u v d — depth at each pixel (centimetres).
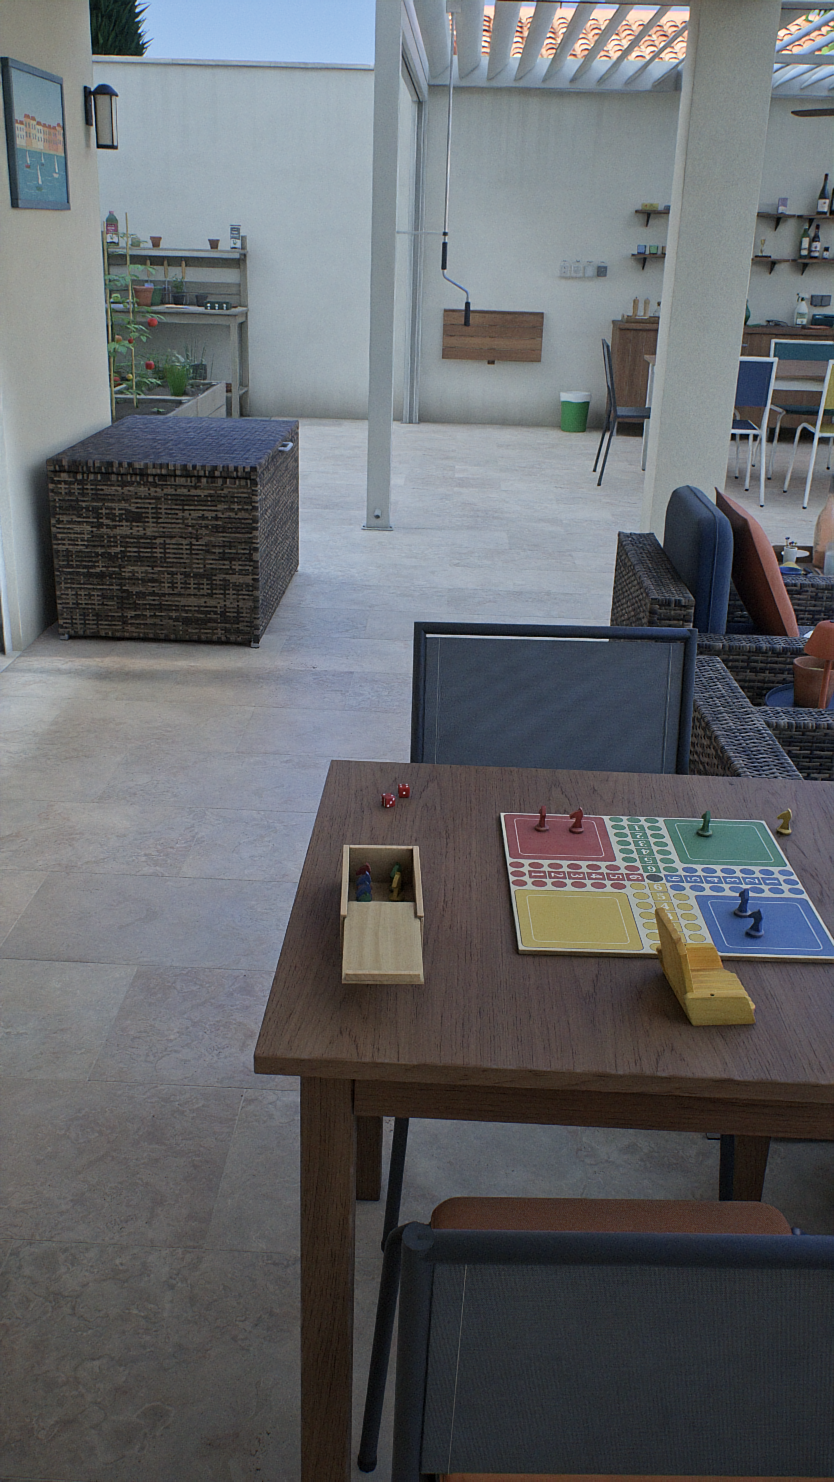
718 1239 86.5
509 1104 129.8
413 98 960.0
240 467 462.9
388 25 601.0
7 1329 185.6
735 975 139.0
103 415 569.7
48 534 500.0
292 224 1026.2
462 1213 141.4
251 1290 193.8
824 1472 101.5
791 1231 145.8
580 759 225.6
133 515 470.8
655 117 988.1
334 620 525.5
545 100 986.9
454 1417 97.0
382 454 672.5
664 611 319.1
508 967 140.6
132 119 1003.3
